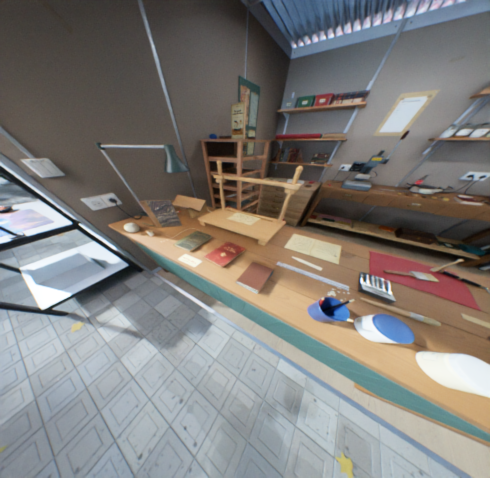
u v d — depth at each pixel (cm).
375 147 167.6
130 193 97.7
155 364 93.1
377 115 150.1
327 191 184.5
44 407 77.8
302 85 161.2
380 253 70.4
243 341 104.2
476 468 63.7
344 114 161.1
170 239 79.8
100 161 77.8
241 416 75.6
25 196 380.0
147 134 88.0
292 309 46.5
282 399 80.7
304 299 49.5
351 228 209.8
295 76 158.9
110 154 79.5
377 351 37.2
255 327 112.2
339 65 139.8
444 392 31.1
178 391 83.1
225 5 85.3
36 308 101.1
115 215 97.5
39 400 79.9
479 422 27.7
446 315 45.1
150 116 84.6
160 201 75.1
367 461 65.0
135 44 66.6
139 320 116.2
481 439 40.9
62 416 75.4
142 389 83.9
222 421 74.2
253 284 50.7
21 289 140.0
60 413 76.1
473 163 141.9
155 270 157.0
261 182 70.4
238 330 110.6
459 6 98.9
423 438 70.2
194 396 81.4
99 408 77.6
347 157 186.7
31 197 373.4
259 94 142.2
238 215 93.4
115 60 64.5
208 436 70.4
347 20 117.4
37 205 117.0
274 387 84.6
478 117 123.9
